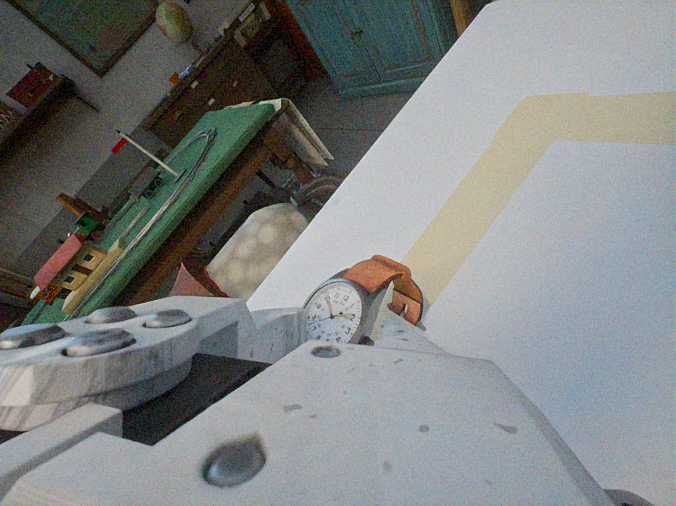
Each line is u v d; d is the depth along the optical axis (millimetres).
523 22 262
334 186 576
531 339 131
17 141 2238
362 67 1935
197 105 2266
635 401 103
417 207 216
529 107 204
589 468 101
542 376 122
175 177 1013
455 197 200
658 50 170
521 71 229
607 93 175
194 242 857
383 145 289
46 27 2103
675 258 117
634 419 101
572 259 139
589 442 104
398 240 210
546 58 221
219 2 2634
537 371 124
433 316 164
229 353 56
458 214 191
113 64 2386
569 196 155
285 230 499
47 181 2421
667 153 139
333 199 290
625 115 161
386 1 1418
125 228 1053
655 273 118
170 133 2233
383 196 247
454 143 230
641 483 93
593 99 178
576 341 121
